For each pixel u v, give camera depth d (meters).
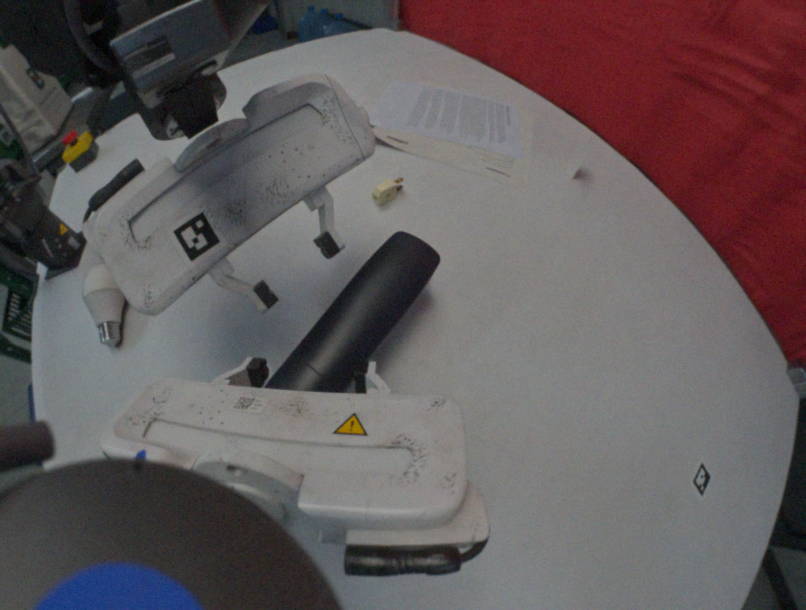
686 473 0.219
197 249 0.141
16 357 0.609
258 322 0.272
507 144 0.423
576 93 0.476
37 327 0.238
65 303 0.257
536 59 0.486
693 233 0.395
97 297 0.219
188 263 0.140
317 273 0.299
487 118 0.457
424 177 0.371
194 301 0.276
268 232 0.318
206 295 0.280
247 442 0.116
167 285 0.135
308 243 0.314
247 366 0.185
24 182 0.170
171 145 0.400
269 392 0.148
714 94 0.251
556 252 0.333
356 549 0.083
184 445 0.106
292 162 0.160
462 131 0.428
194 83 0.094
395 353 0.269
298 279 0.295
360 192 0.352
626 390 0.263
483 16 0.504
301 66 0.539
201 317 0.269
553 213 0.363
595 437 0.241
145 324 0.259
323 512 0.088
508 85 0.546
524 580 0.182
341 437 0.122
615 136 0.460
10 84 0.228
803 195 0.195
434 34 0.648
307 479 0.099
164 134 0.132
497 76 0.566
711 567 0.162
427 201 0.351
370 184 0.359
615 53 0.351
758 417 0.245
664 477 0.220
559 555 0.192
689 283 0.338
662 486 0.215
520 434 0.242
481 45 0.576
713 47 0.206
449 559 0.079
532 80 0.531
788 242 0.242
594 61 0.396
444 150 0.401
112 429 0.093
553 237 0.344
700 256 0.370
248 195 0.151
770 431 0.234
